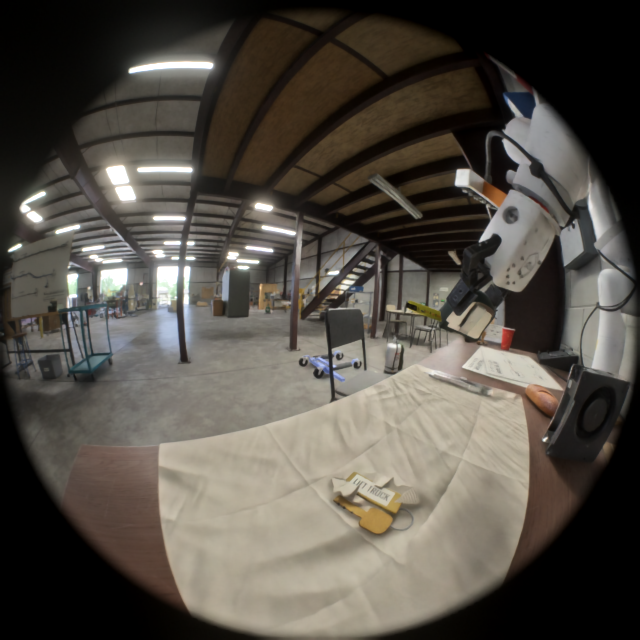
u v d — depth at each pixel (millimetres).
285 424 206
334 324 888
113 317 5091
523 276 109
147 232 7396
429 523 63
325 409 247
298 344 3438
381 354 3001
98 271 8589
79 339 1658
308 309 6952
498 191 99
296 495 107
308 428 204
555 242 350
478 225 2136
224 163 1495
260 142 1240
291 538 64
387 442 176
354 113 739
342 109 769
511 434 124
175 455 114
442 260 4778
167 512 52
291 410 1345
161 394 1182
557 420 66
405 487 105
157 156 2612
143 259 9834
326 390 1720
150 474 79
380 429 202
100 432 444
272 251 15944
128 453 85
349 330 998
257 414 1238
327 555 51
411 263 7117
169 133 1919
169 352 2250
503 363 396
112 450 73
